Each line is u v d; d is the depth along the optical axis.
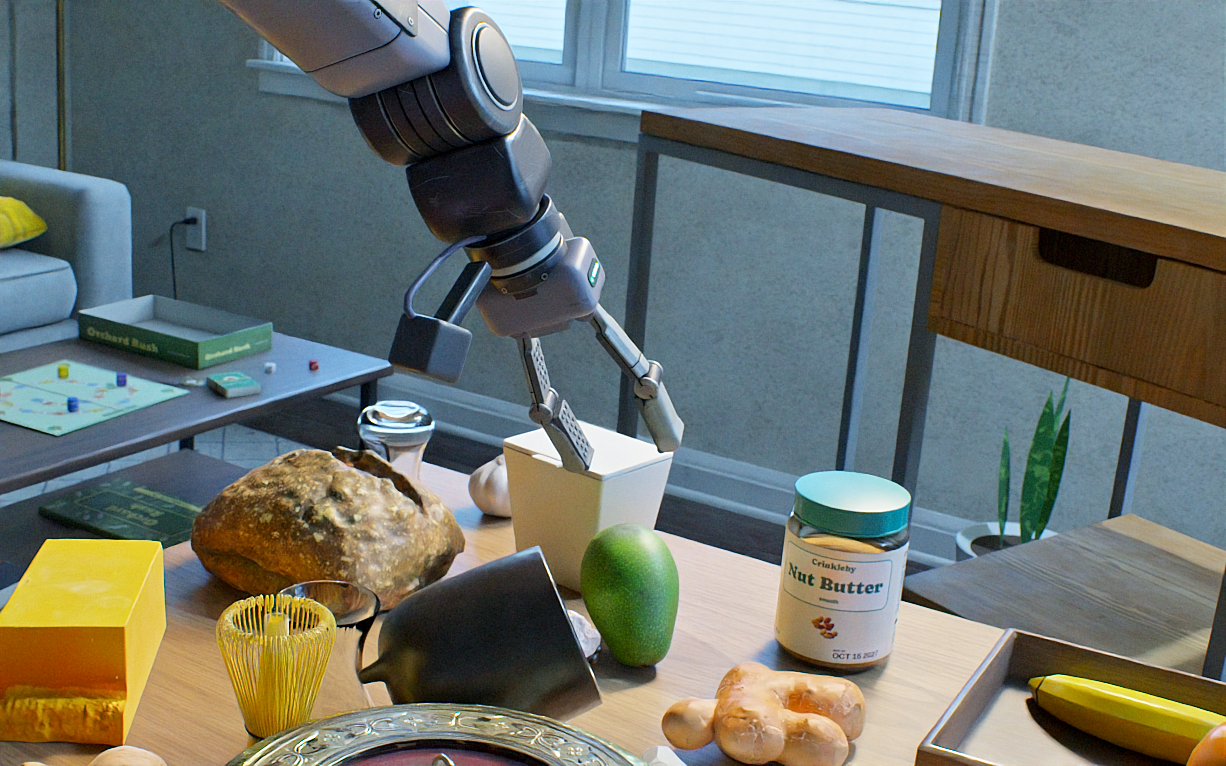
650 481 1.067
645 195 2.162
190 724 0.856
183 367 2.663
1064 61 2.788
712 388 3.360
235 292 4.119
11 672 0.826
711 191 3.258
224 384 2.524
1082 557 1.953
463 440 3.722
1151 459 2.855
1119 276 1.878
